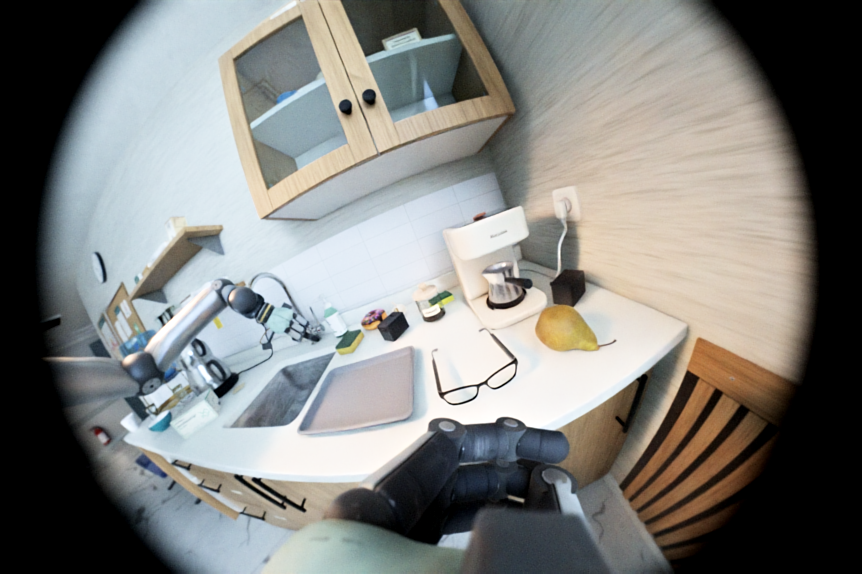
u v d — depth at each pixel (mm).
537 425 182
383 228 700
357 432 262
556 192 407
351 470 197
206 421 342
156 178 542
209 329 771
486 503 61
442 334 467
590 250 374
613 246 304
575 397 190
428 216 698
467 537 430
